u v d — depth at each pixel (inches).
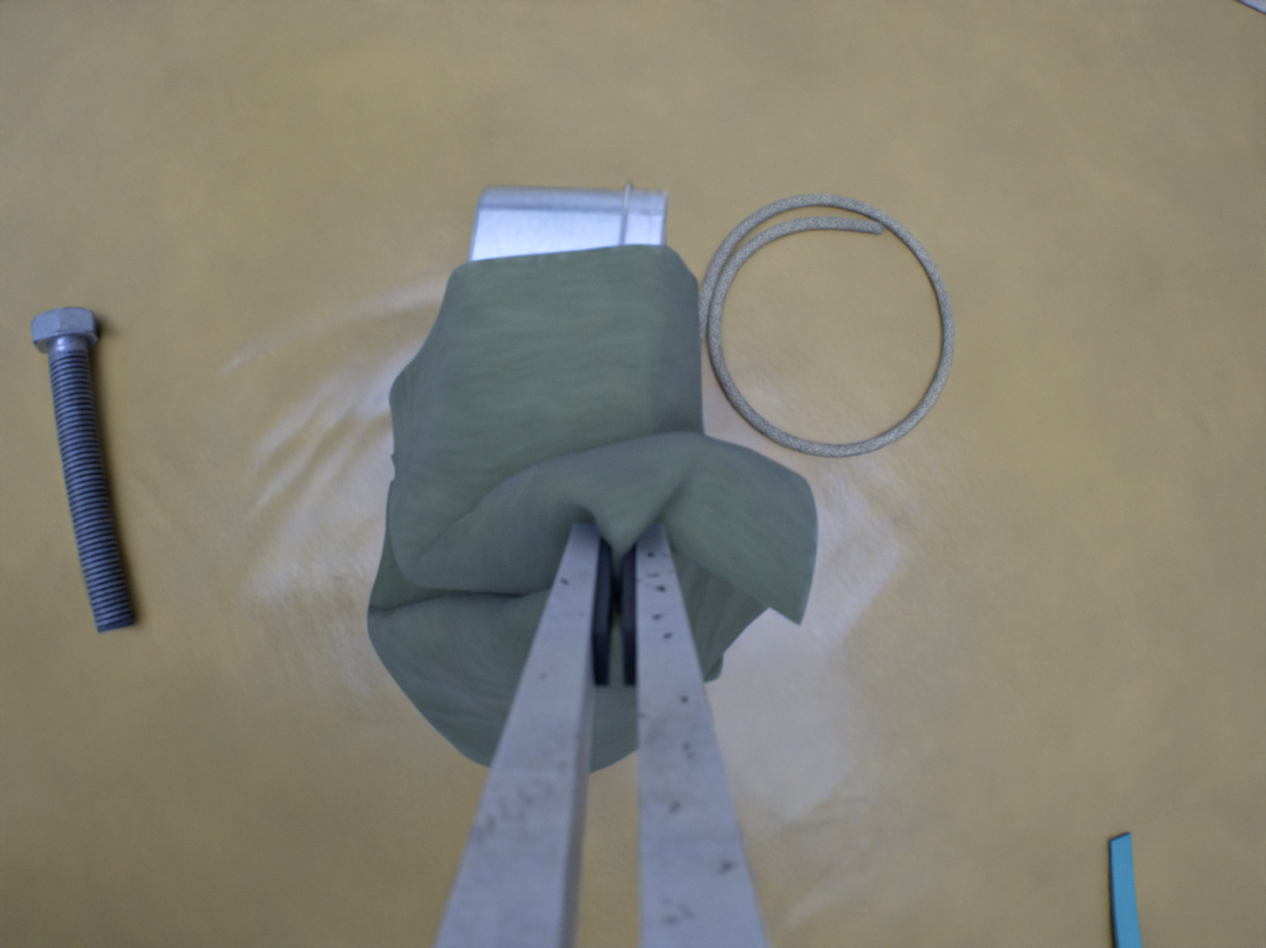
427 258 10.44
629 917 9.69
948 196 10.98
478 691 6.95
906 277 10.79
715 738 2.56
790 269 10.70
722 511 4.75
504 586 5.51
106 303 10.10
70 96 10.40
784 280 10.68
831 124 10.98
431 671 7.59
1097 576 10.53
